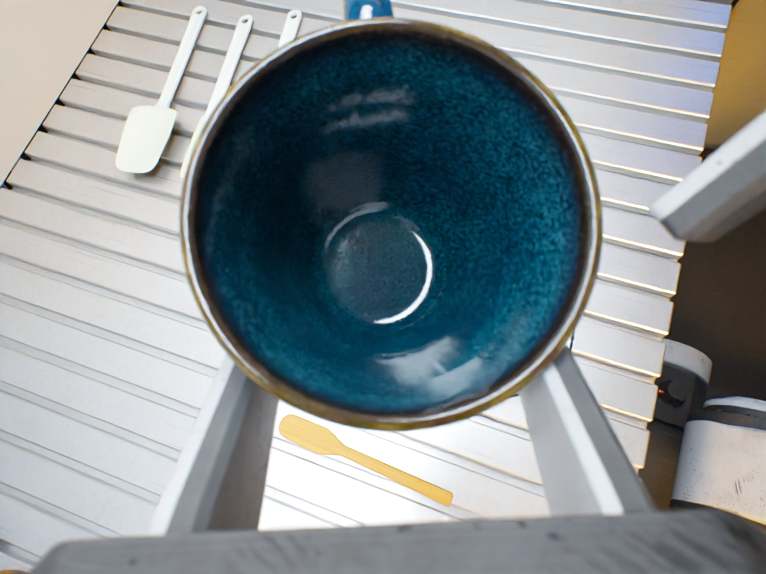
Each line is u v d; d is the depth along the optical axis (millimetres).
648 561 64
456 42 117
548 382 108
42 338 554
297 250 167
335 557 68
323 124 141
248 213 136
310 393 109
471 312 154
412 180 168
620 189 541
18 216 610
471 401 107
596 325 496
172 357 544
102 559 71
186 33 670
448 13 651
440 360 141
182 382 521
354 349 159
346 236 180
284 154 140
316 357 137
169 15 706
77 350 545
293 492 474
